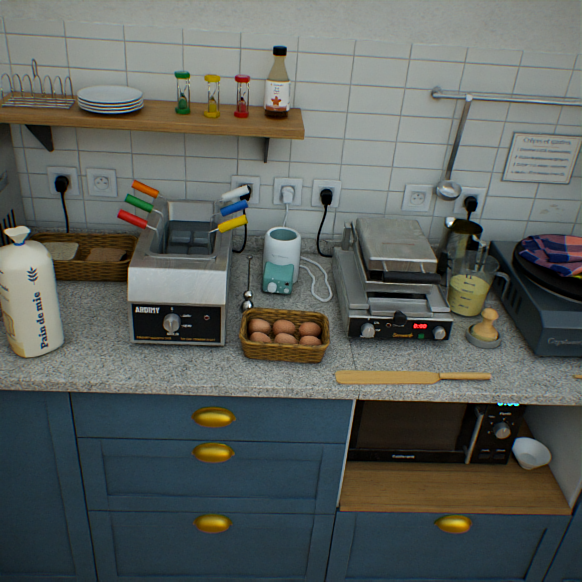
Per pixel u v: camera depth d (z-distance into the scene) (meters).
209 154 1.758
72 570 1.734
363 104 1.699
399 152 1.774
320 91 1.677
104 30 1.578
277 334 1.486
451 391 1.383
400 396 1.382
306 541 1.703
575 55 1.650
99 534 1.645
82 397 1.397
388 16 1.590
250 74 1.647
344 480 1.697
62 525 1.633
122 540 1.674
